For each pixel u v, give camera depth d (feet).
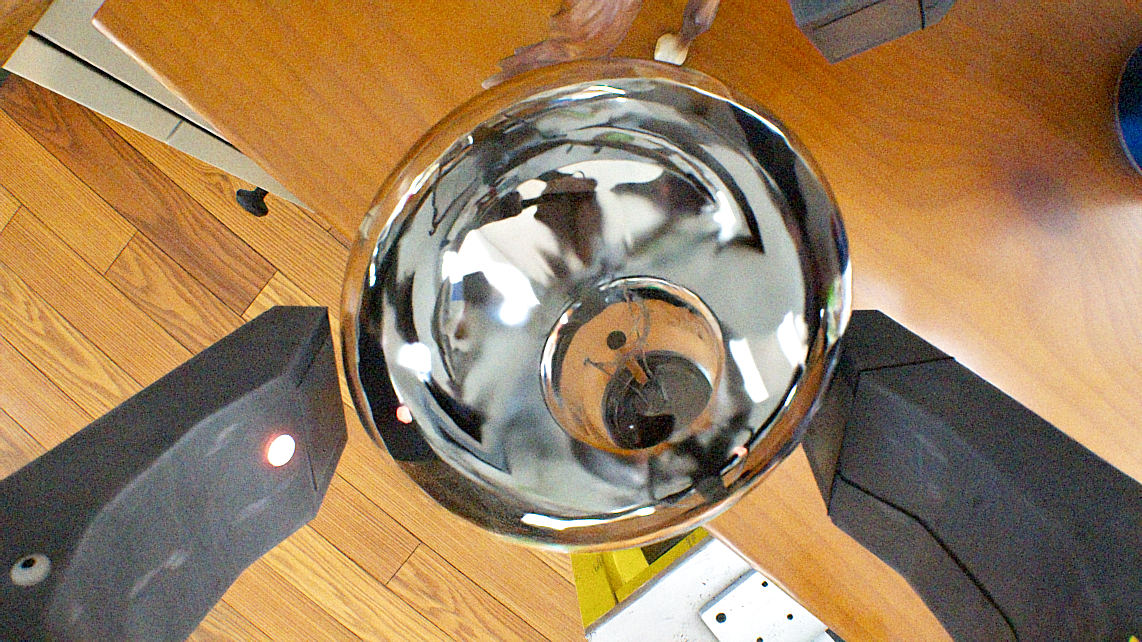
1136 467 0.930
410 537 3.518
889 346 0.359
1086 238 0.922
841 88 0.908
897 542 0.340
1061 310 0.923
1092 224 0.923
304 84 0.885
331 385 0.403
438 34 0.890
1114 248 0.924
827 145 0.908
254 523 0.347
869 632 0.920
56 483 0.272
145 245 3.454
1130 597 0.219
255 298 3.483
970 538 0.294
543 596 3.545
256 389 0.330
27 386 3.442
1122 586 0.223
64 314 3.444
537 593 3.543
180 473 0.300
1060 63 0.918
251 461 0.337
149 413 0.313
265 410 0.337
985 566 0.287
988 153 0.916
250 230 3.471
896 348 0.358
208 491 0.318
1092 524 0.249
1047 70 0.917
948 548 0.308
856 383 0.344
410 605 3.529
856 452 0.350
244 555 0.346
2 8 0.872
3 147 3.419
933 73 0.912
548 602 3.546
